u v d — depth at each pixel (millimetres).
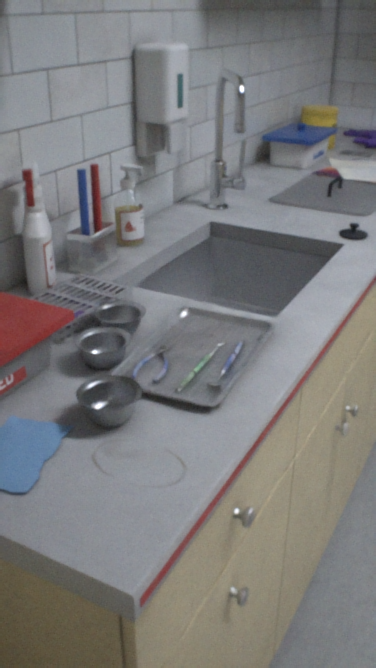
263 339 1082
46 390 970
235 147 2122
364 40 2745
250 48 2054
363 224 1687
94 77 1391
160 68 1474
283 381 997
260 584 1177
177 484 786
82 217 1339
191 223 1681
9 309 1011
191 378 988
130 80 1513
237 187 1742
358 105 2869
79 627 751
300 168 2218
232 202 1854
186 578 812
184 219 1710
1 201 1229
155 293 1287
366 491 2122
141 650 732
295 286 1661
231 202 1854
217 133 1710
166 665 820
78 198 1440
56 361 1047
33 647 827
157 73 1482
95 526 722
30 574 753
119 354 1011
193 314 1188
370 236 1603
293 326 1163
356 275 1377
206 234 1696
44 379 998
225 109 1993
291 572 1411
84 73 1358
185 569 801
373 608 1709
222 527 896
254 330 1139
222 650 1047
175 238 1577
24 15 1170
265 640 1334
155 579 676
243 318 1154
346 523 1992
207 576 887
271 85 2274
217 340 1106
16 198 1264
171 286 1585
